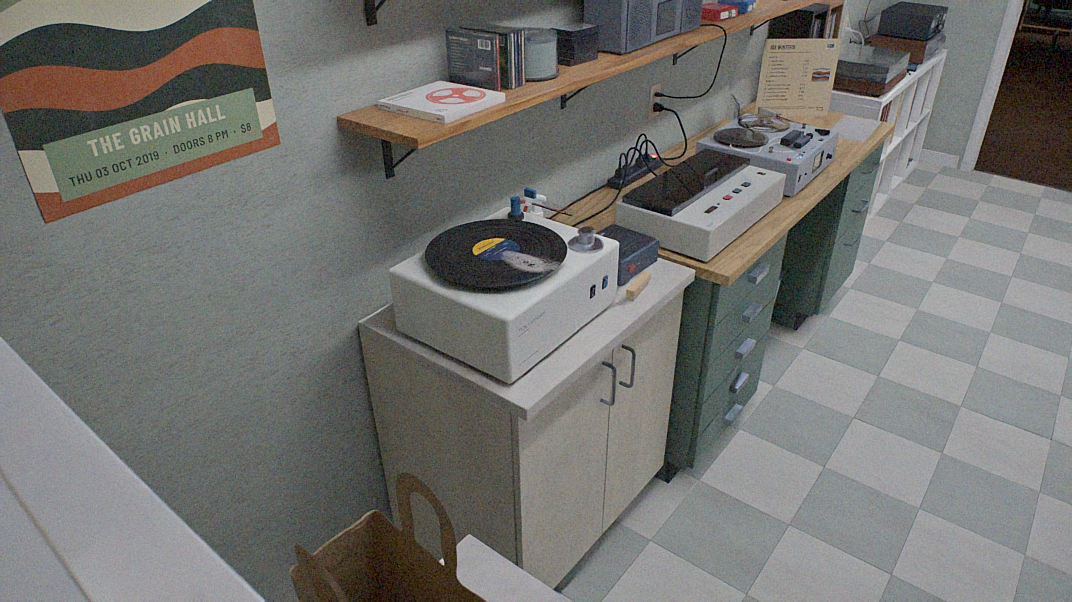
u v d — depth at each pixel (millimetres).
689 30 2069
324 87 1373
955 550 2008
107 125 1078
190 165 1208
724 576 1957
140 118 1115
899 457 2337
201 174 1231
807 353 2846
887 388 2647
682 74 2521
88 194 1089
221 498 1497
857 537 2060
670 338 1900
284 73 1295
